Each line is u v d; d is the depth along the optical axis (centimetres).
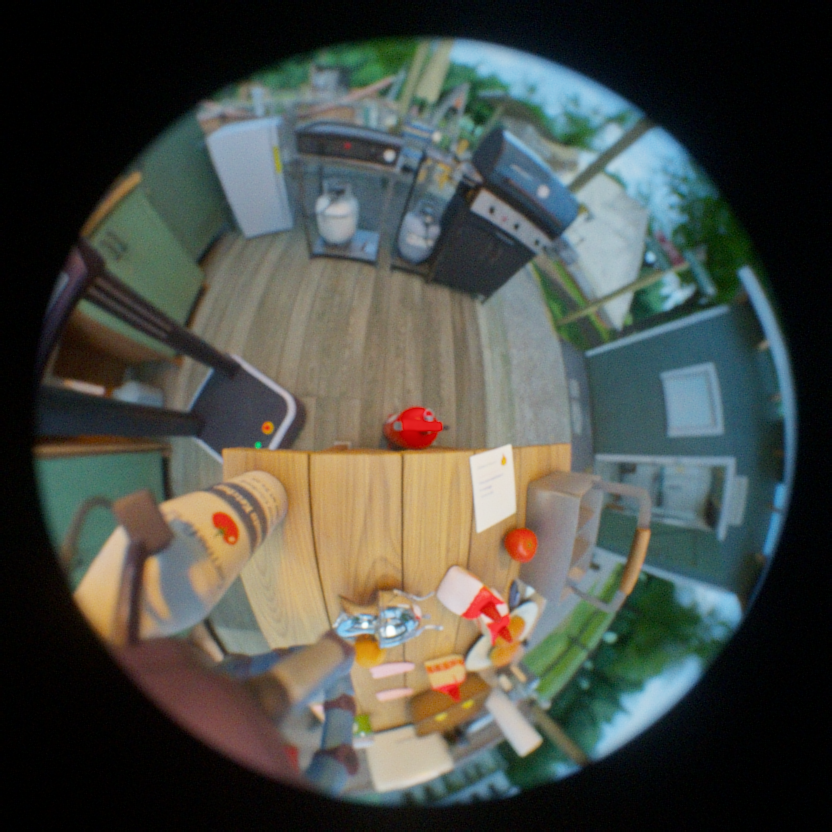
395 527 21.1
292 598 15.1
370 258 104.8
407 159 87.9
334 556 18.0
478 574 25.0
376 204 119.4
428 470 23.3
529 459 30.8
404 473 22.2
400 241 96.2
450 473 24.4
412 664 18.4
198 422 49.1
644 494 13.6
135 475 29.3
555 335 198.1
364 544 19.5
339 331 101.5
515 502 28.8
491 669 25.4
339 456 19.6
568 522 20.8
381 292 113.3
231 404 58.1
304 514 17.5
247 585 13.2
